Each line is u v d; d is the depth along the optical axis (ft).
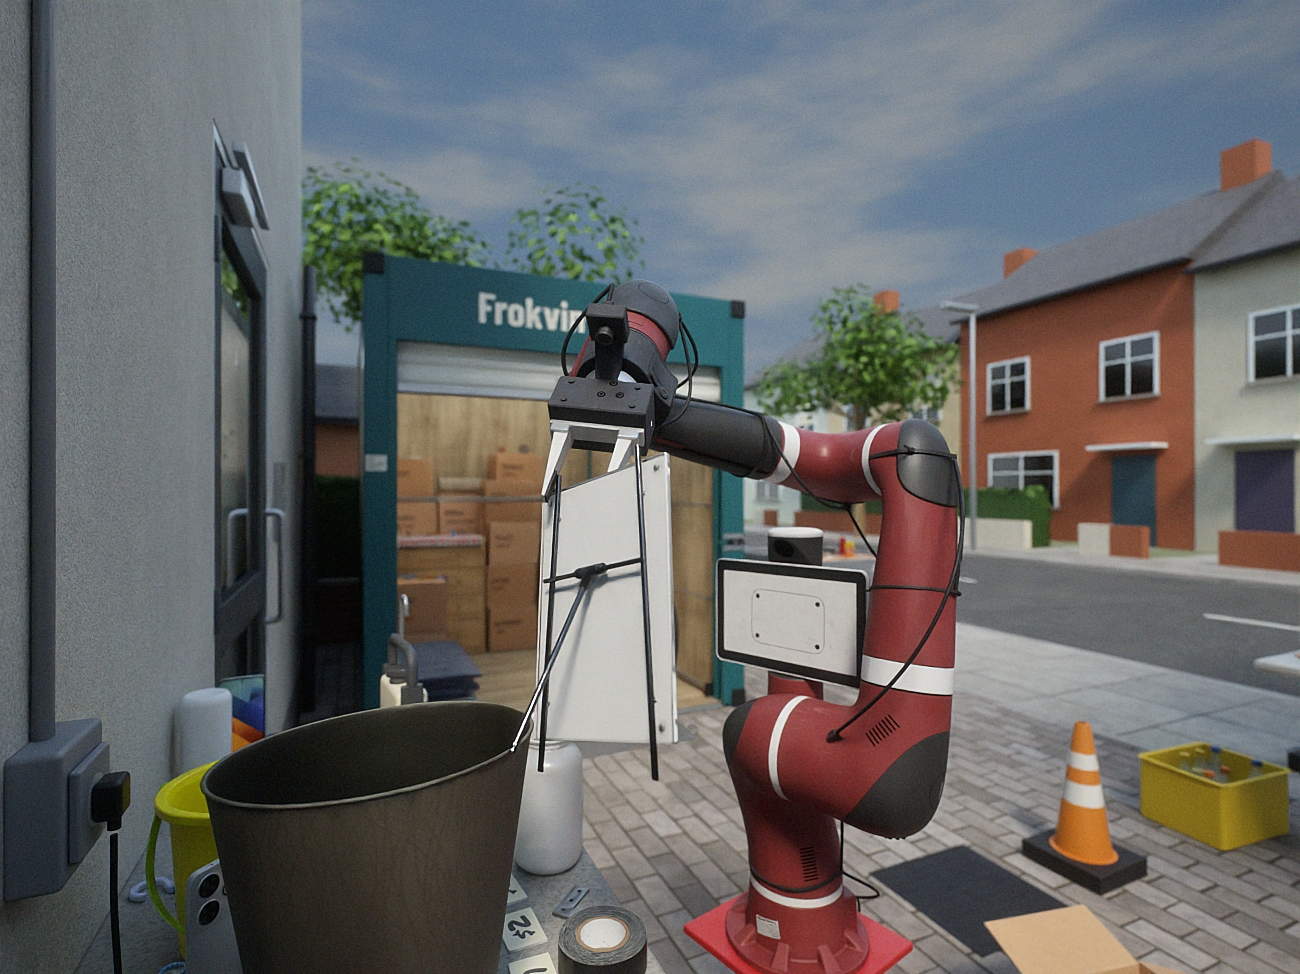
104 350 2.645
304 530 12.347
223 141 5.076
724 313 13.133
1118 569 36.972
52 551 2.055
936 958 6.107
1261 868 7.550
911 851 7.914
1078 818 7.455
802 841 3.070
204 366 4.427
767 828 3.099
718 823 8.581
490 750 2.224
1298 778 9.897
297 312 11.857
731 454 2.952
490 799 1.793
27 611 2.019
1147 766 8.692
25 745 2.000
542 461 20.753
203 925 1.992
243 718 4.064
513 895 2.762
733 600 3.418
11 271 1.924
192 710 3.600
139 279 3.078
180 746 3.630
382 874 1.595
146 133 3.182
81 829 1.993
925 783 2.483
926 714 2.509
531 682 14.612
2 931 1.875
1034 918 5.155
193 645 4.123
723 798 9.276
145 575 3.168
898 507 2.678
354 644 18.560
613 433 2.038
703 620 14.495
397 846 1.609
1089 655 17.200
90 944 2.492
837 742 2.648
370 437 10.494
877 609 2.672
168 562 3.563
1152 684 14.663
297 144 11.851
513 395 11.599
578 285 11.904
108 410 2.688
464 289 11.092
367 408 10.478
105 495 2.656
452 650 13.483
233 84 5.500
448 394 11.165
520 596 17.656
